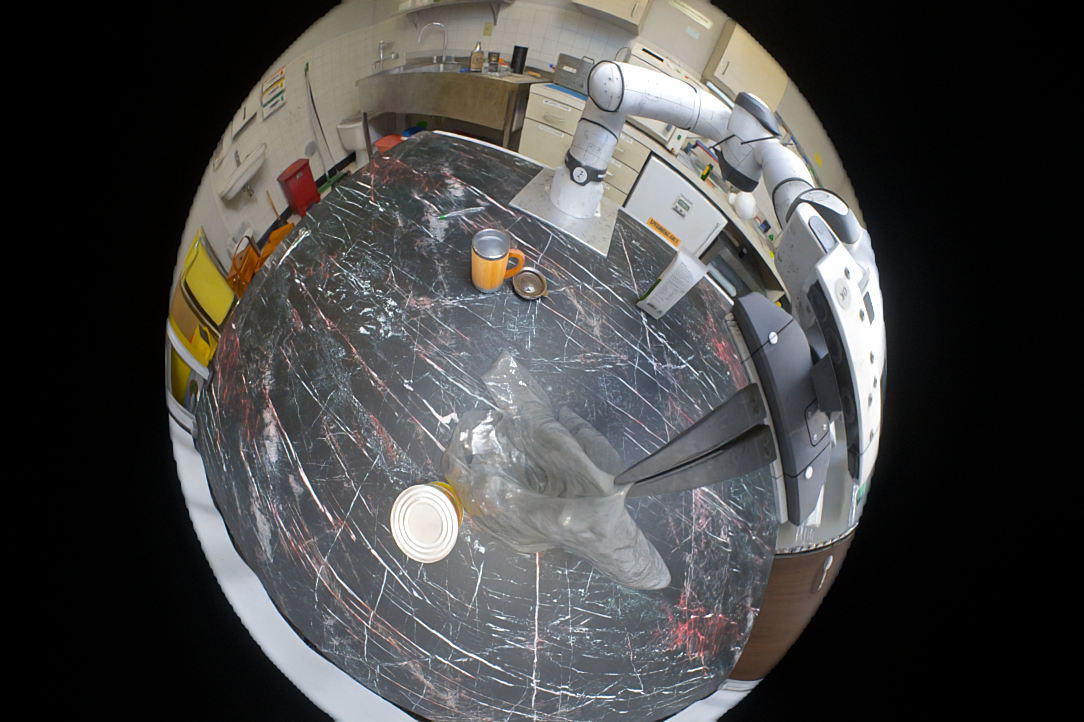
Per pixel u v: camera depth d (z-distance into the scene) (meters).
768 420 0.082
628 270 0.567
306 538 0.209
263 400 0.255
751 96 0.123
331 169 1.448
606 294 0.510
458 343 0.390
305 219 0.418
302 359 0.308
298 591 0.160
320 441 0.275
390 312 0.382
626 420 0.406
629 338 0.479
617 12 0.390
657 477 0.117
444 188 0.543
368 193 0.490
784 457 0.069
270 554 0.161
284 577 0.158
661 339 0.504
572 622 0.258
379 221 0.457
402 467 0.300
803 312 0.085
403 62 1.021
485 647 0.220
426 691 0.156
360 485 0.273
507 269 0.472
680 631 0.255
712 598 0.288
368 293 0.385
